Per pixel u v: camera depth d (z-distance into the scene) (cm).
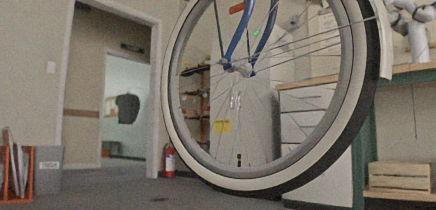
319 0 228.6
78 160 409.9
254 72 71.0
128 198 209.2
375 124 189.7
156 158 329.9
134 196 217.4
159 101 343.0
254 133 216.2
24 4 230.3
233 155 228.7
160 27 353.5
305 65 240.4
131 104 586.7
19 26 226.4
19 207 161.2
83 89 426.9
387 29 43.6
